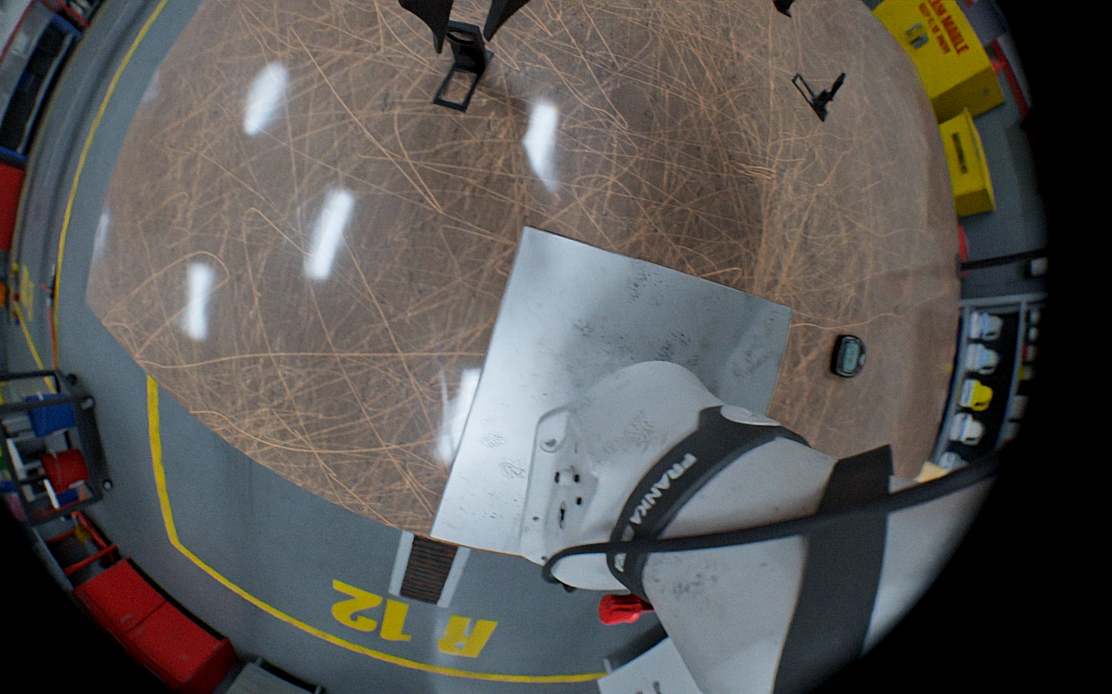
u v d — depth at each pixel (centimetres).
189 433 90.8
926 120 31.1
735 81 29.0
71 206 108.3
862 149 28.3
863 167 27.8
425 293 25.6
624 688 42.2
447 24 19.9
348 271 25.9
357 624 75.6
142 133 28.7
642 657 56.5
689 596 5.5
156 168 27.7
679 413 15.7
